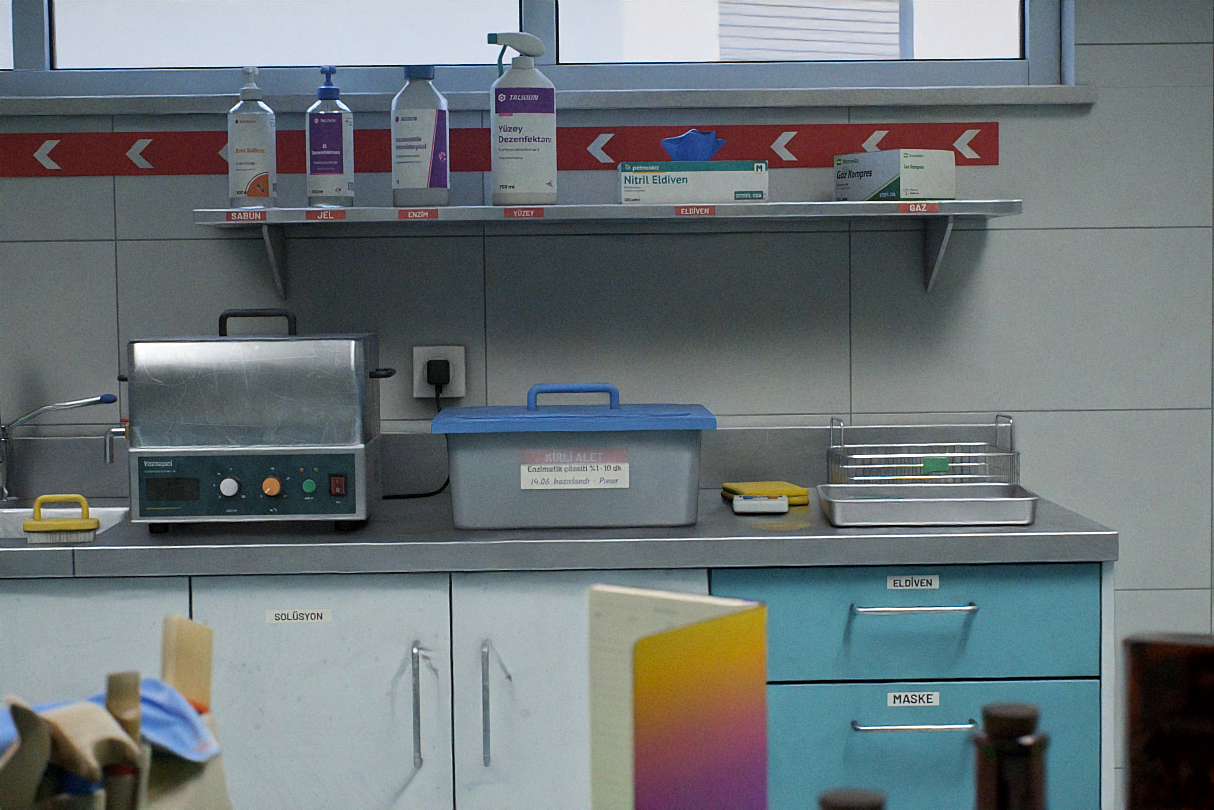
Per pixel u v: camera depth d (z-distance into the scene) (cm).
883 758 287.5
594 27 357.0
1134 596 351.5
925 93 342.8
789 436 347.2
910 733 287.3
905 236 347.1
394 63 356.7
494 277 346.2
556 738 286.4
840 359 348.1
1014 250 347.6
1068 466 349.9
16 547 282.0
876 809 71.5
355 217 320.2
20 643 284.2
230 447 293.3
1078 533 283.9
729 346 347.6
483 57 357.0
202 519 293.7
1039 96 343.2
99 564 281.6
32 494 345.4
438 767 286.3
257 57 356.2
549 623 285.4
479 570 282.7
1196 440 350.1
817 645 286.3
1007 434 347.9
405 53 356.7
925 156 325.8
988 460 348.1
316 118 323.6
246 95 324.8
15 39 351.3
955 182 329.1
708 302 347.1
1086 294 348.3
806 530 289.7
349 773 286.2
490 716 286.1
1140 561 351.2
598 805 114.3
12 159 343.3
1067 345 348.7
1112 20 345.6
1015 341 348.5
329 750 285.9
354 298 346.0
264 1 355.7
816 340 347.9
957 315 348.1
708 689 102.3
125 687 113.2
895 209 321.7
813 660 286.5
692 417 291.6
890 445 340.7
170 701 118.4
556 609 285.3
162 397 292.5
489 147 344.7
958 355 348.5
